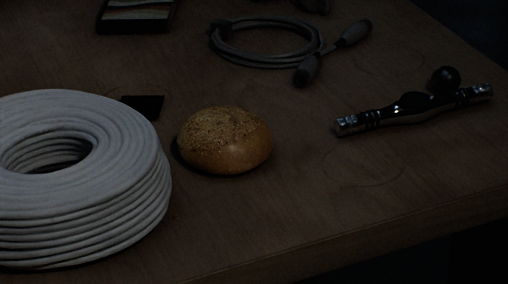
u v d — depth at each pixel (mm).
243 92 945
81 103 823
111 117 805
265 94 940
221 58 1002
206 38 1039
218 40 1006
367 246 779
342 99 926
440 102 884
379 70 967
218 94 945
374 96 928
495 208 812
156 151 773
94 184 735
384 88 939
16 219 715
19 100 832
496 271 925
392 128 882
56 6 1120
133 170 747
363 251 780
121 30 1053
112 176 743
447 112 899
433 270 1983
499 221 896
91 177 738
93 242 734
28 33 1069
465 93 892
